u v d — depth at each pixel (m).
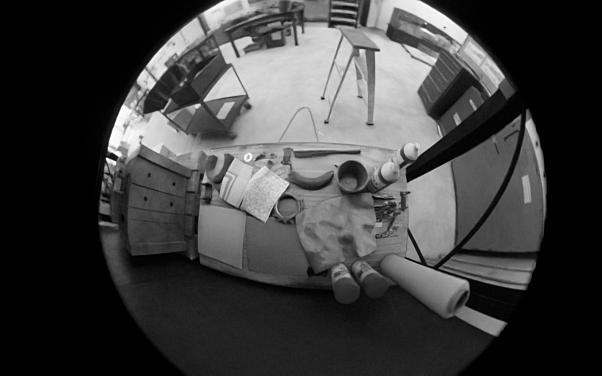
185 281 0.349
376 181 0.456
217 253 0.522
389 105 1.454
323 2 1.272
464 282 0.148
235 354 0.132
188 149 1.377
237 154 0.599
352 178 0.570
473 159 0.900
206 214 0.541
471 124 0.229
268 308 0.383
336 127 1.385
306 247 0.524
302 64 1.593
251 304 0.383
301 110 1.423
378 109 1.436
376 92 1.488
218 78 0.735
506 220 0.445
